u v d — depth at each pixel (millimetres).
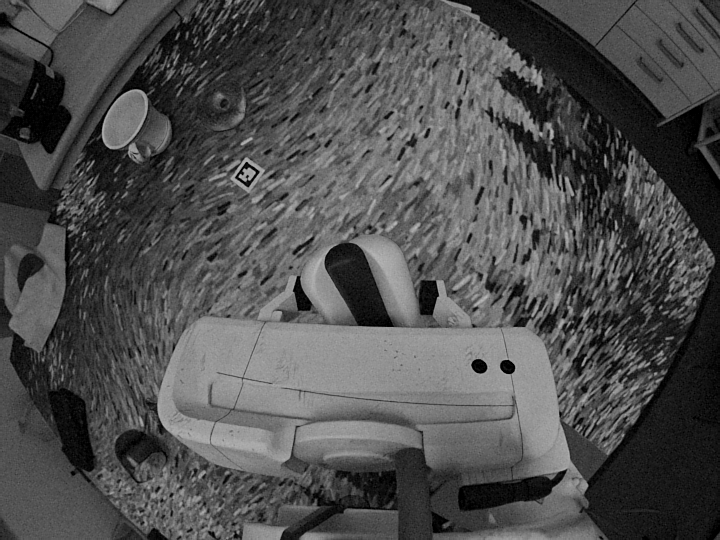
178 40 496
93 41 488
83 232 503
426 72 459
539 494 100
